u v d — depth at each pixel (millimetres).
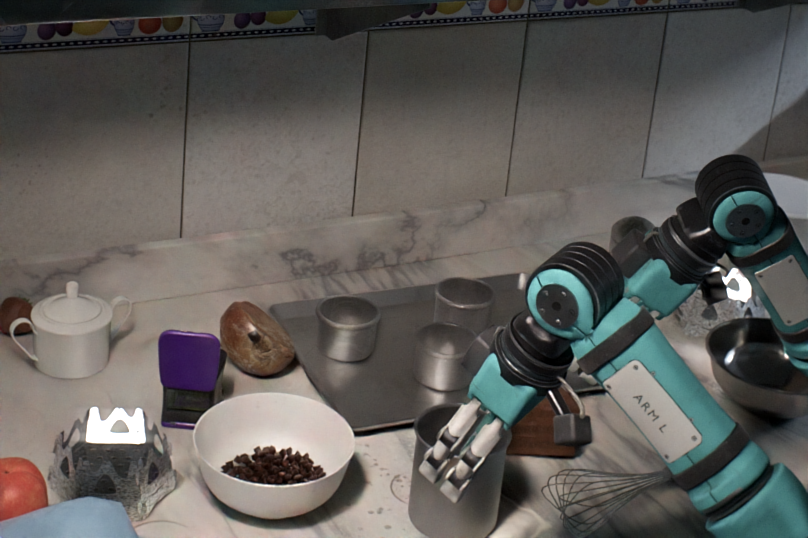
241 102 1826
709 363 1799
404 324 1818
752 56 2235
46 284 1735
